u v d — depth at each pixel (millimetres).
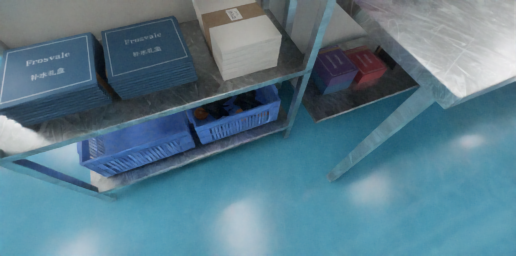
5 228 943
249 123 1029
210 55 762
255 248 940
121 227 962
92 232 947
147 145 843
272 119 1080
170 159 983
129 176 937
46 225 954
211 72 721
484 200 1083
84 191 839
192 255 918
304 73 758
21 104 539
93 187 877
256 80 711
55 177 699
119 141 1003
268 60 708
